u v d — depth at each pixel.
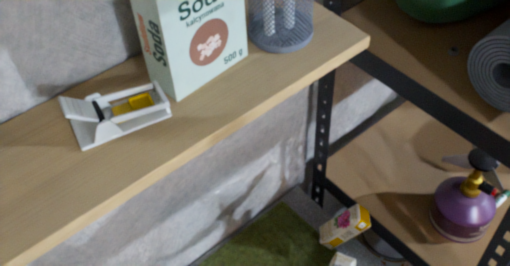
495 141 0.674
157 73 0.590
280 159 1.045
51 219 0.495
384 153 1.115
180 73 0.573
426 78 0.738
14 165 0.540
